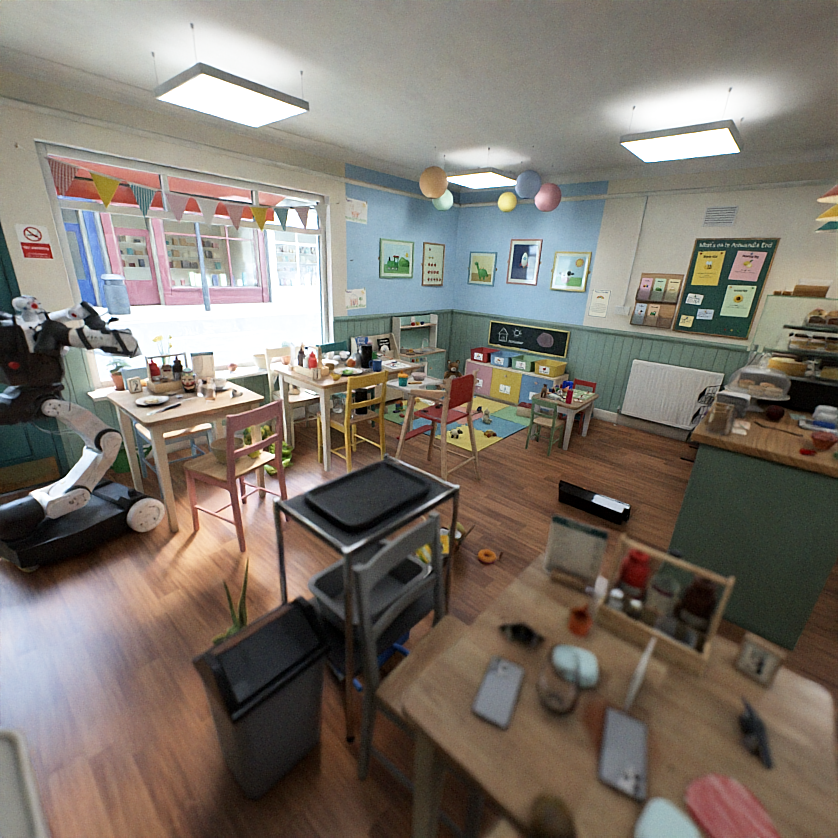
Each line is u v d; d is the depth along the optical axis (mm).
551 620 1105
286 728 1313
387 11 1772
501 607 1138
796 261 3531
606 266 4499
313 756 1448
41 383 2108
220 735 1334
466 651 1003
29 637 1838
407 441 4039
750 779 781
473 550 2531
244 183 3529
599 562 1167
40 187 2599
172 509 2509
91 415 2362
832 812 741
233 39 2071
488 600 2157
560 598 1180
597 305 4649
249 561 2348
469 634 1050
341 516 1380
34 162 2553
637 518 2954
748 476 1909
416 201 4923
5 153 2460
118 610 1992
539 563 1317
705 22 1750
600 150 3602
